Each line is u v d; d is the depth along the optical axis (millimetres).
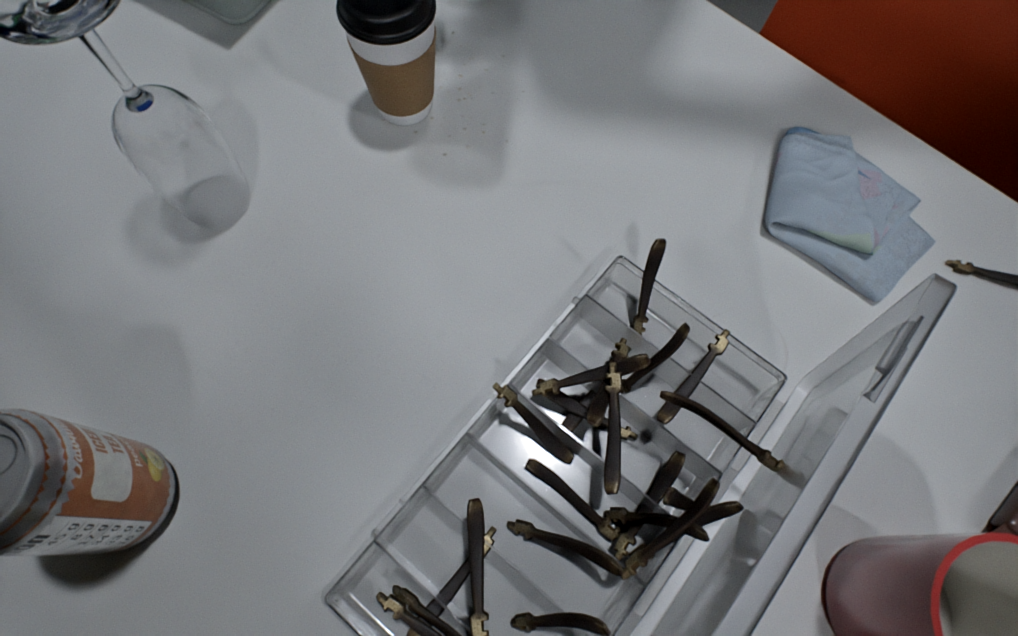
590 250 431
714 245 437
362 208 435
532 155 458
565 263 427
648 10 517
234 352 393
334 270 417
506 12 509
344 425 379
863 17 529
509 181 449
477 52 492
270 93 468
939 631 263
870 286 418
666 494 282
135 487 311
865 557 331
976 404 403
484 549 347
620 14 514
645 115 476
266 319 402
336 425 379
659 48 502
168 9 494
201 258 416
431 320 407
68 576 342
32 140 444
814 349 412
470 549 321
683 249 435
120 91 463
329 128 459
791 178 436
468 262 424
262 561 349
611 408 344
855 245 418
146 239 419
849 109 488
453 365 396
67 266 409
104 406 377
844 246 426
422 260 423
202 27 489
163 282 408
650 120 475
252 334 398
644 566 314
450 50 491
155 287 407
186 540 351
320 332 400
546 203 444
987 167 560
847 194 427
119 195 431
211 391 383
